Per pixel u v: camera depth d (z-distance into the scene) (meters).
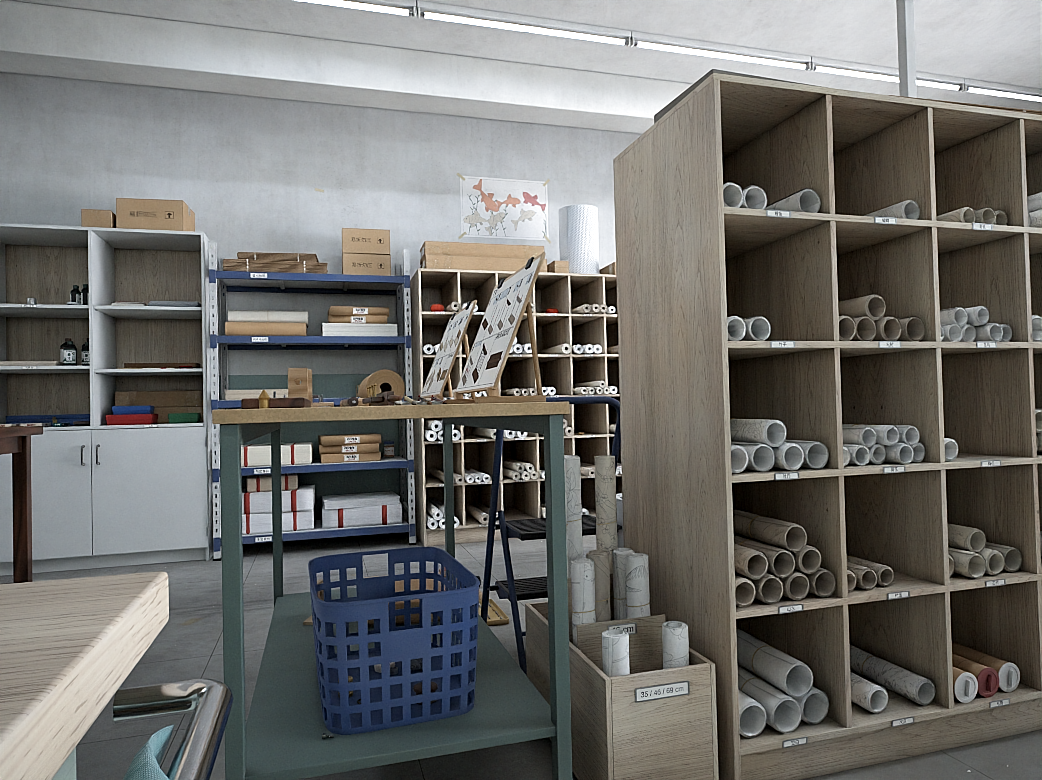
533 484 4.575
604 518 1.852
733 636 1.475
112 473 3.900
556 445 1.378
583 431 5.050
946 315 1.746
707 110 1.522
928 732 1.665
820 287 1.611
